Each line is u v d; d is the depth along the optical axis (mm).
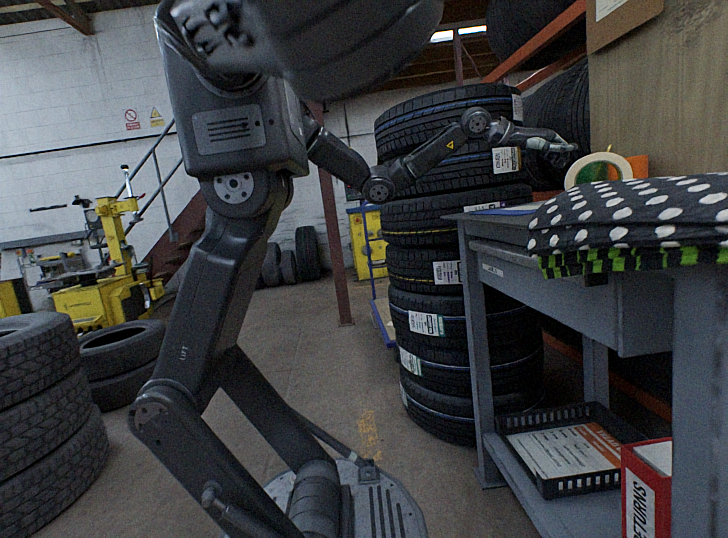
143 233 5001
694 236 292
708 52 710
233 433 1589
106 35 4588
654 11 778
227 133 495
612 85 950
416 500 1106
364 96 4812
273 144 497
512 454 986
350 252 5143
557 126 1376
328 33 144
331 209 2640
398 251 1333
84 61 4628
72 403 1347
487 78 2077
